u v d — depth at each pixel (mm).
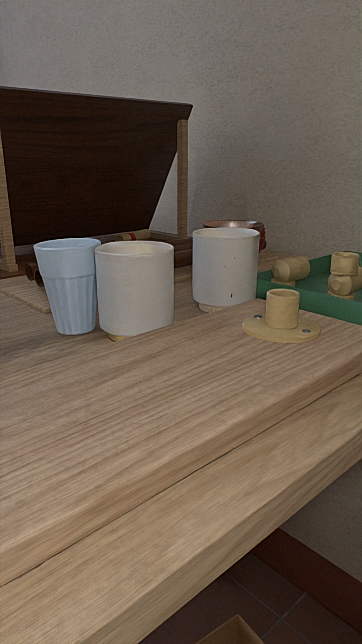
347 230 853
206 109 1030
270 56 888
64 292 493
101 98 834
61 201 943
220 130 1014
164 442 286
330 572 1065
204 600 1114
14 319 567
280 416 345
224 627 939
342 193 845
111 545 239
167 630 1044
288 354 411
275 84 894
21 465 265
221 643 948
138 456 273
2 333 523
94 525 244
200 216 1115
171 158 1045
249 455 310
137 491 260
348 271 556
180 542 241
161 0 1054
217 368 385
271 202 960
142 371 379
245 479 287
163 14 1059
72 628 197
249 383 359
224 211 1057
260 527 272
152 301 470
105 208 1031
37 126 798
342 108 810
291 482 285
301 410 365
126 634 211
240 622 955
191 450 284
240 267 553
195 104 1049
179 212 1037
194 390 349
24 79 1567
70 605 207
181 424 305
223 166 1030
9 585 217
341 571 1041
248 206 1005
